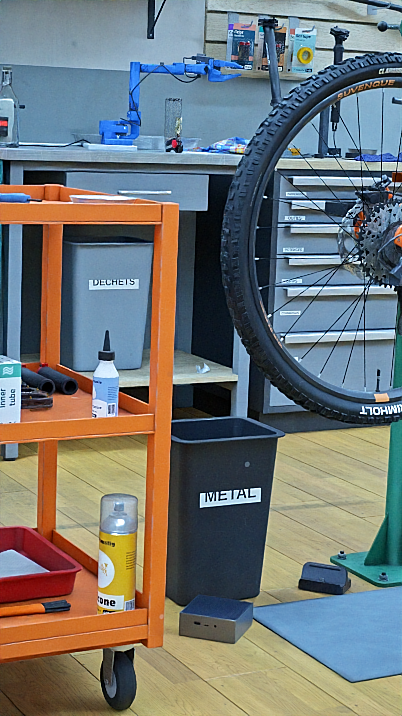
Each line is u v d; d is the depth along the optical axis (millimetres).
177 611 2984
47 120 4683
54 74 4668
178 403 5064
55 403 2546
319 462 4343
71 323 4428
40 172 4315
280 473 4188
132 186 4237
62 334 4504
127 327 4490
